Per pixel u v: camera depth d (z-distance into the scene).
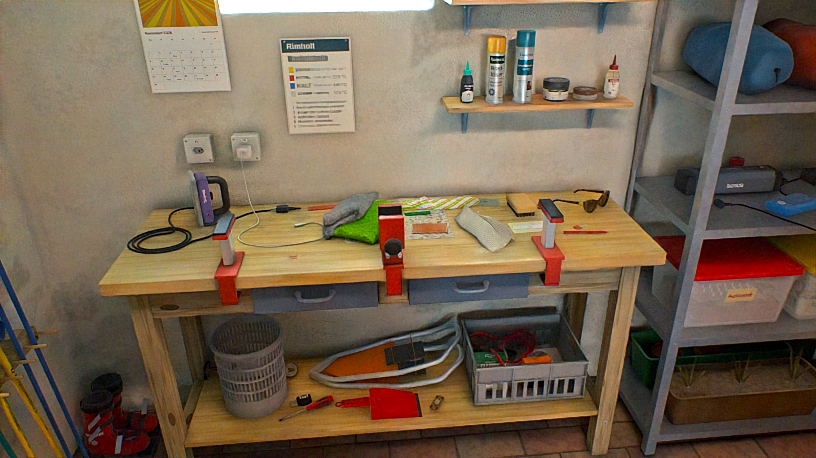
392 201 2.083
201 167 2.002
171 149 1.971
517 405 2.111
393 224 1.634
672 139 2.124
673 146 2.138
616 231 1.856
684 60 1.916
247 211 2.021
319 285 1.733
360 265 1.677
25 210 1.985
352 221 1.802
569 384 2.190
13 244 1.918
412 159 2.065
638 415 2.216
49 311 2.100
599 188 2.184
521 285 1.801
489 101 1.884
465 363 2.280
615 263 1.727
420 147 2.044
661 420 2.091
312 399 2.149
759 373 2.226
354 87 1.937
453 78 1.953
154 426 2.281
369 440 2.251
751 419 2.192
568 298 2.334
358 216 1.790
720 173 1.979
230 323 2.122
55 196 1.998
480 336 2.329
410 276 1.680
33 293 2.007
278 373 2.062
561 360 2.315
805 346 2.337
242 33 1.829
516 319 2.310
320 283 1.661
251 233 1.868
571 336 2.203
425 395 2.162
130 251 1.767
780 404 2.156
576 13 1.899
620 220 1.928
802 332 1.978
